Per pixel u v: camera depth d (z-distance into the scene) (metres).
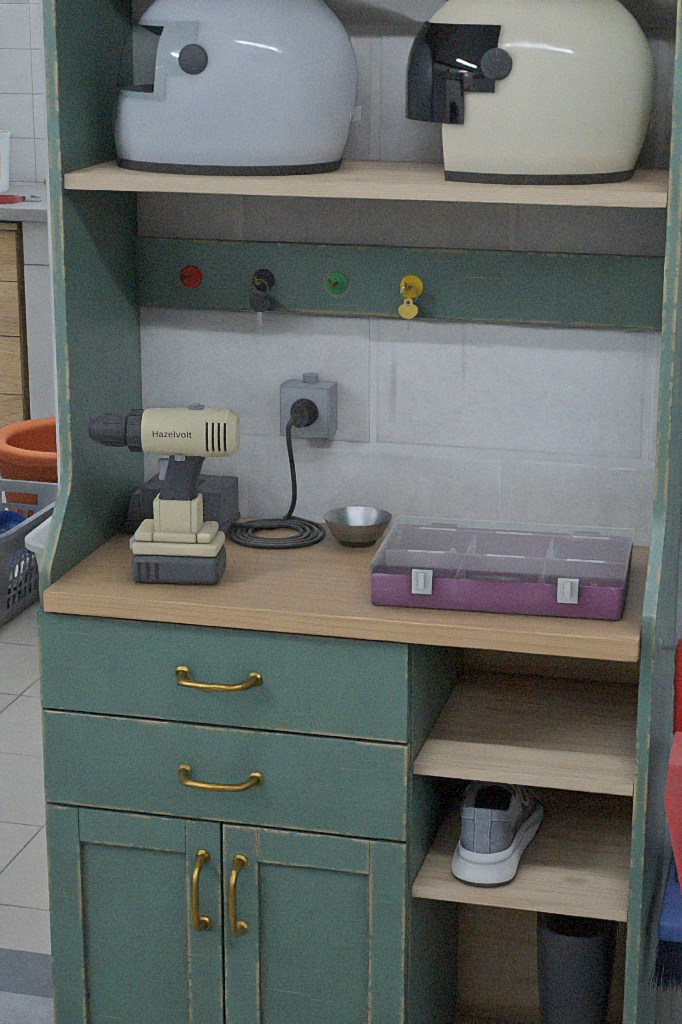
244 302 2.854
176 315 2.906
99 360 2.766
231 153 2.550
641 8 2.628
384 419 2.872
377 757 2.576
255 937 2.694
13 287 6.422
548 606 2.513
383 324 2.833
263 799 2.634
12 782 4.168
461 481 2.868
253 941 2.697
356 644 2.540
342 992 2.694
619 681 2.881
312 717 2.583
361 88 2.749
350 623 2.521
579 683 2.875
